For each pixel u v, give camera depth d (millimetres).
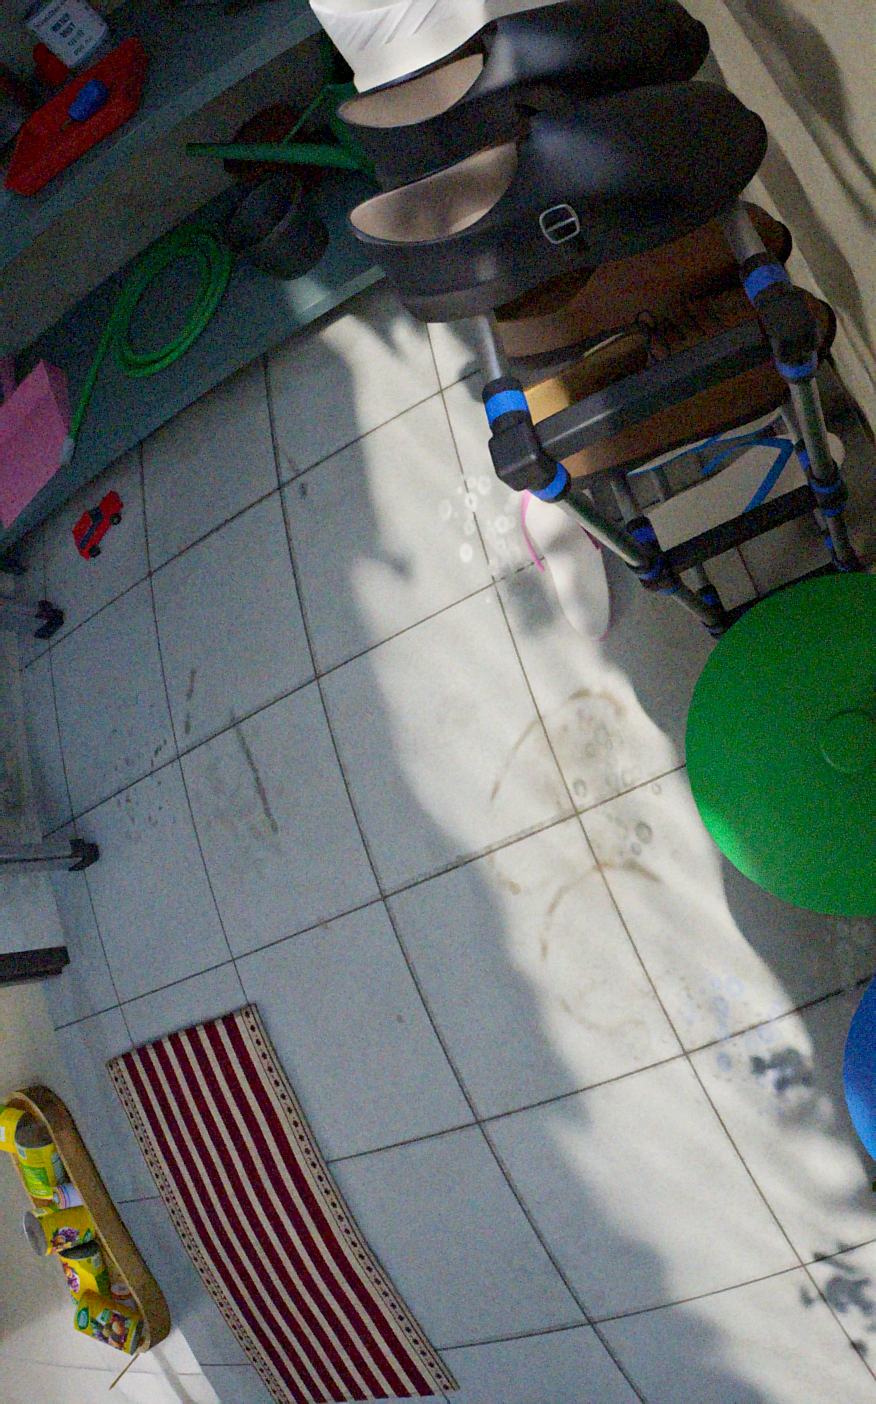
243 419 997
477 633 905
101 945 794
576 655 895
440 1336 666
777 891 556
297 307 928
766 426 878
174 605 925
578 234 363
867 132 412
